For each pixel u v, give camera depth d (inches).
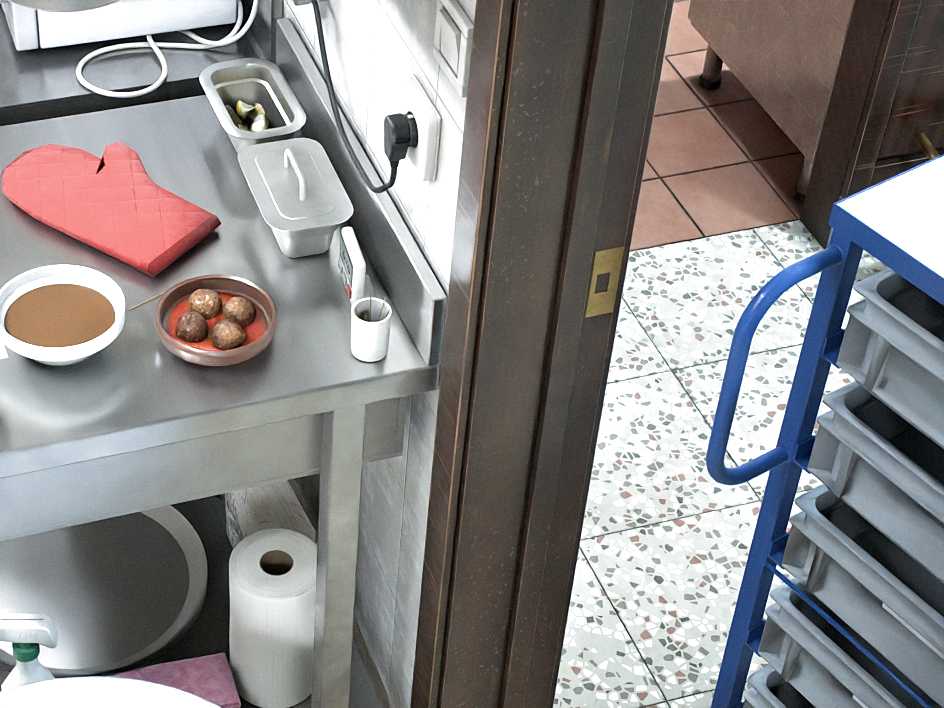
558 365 80.58
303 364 83.86
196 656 103.77
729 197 149.46
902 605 80.67
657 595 118.36
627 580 119.21
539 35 69.47
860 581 82.00
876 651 90.90
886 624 82.49
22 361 83.54
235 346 83.26
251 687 100.47
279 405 82.57
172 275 88.26
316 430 86.92
